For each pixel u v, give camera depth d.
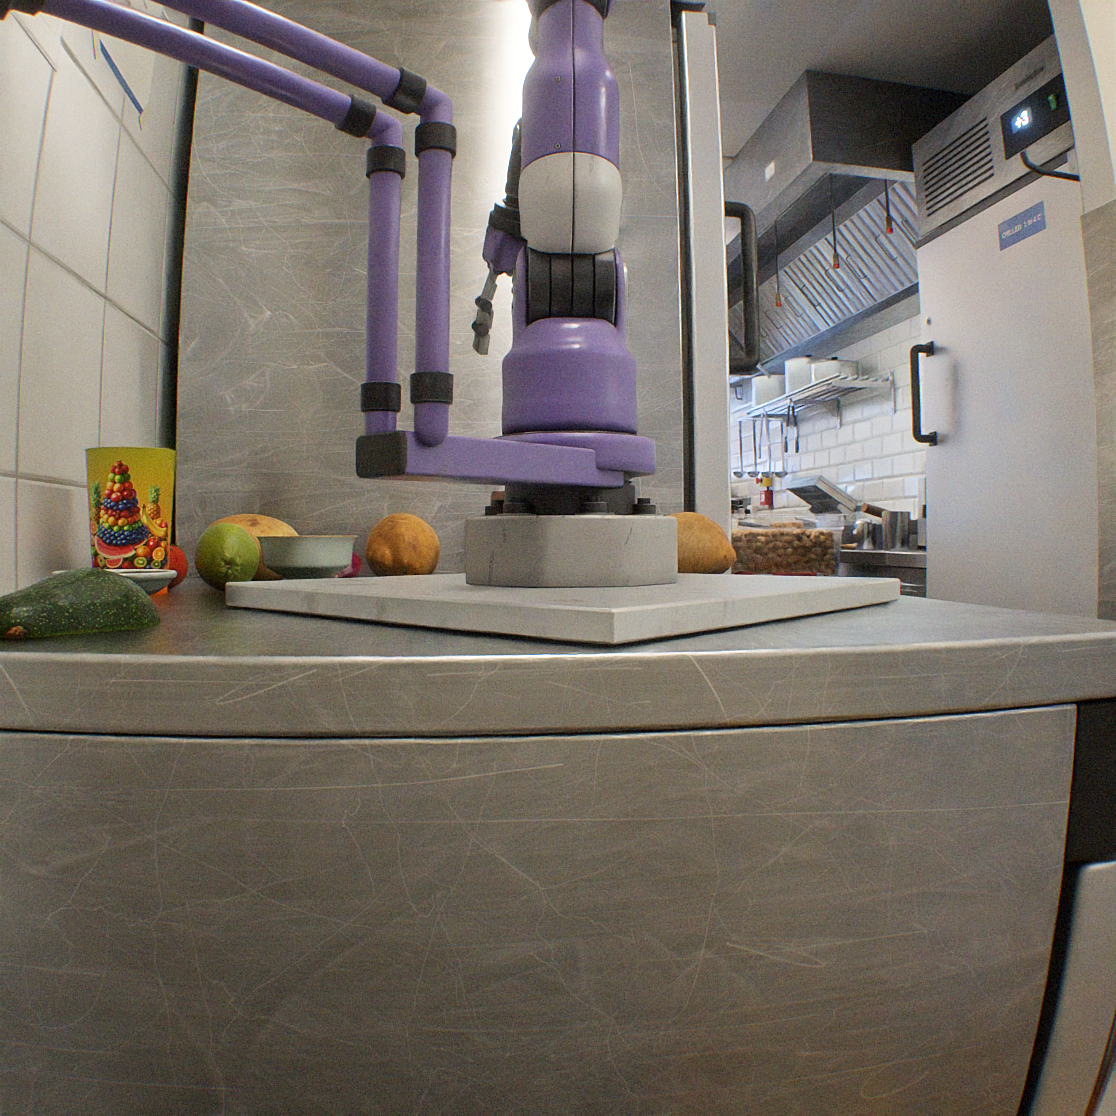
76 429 0.834
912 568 2.473
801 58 2.129
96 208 0.853
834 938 0.404
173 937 0.371
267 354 1.114
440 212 0.484
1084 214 1.399
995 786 0.414
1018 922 0.416
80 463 0.846
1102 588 1.398
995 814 0.414
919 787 0.409
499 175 1.147
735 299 4.968
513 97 1.149
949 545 2.062
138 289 1.007
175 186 1.131
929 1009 0.411
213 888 0.373
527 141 0.609
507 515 0.604
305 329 1.119
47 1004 0.363
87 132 0.806
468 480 0.529
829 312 4.239
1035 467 1.725
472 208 1.143
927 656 0.409
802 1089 0.403
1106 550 1.388
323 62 0.441
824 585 0.582
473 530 0.615
